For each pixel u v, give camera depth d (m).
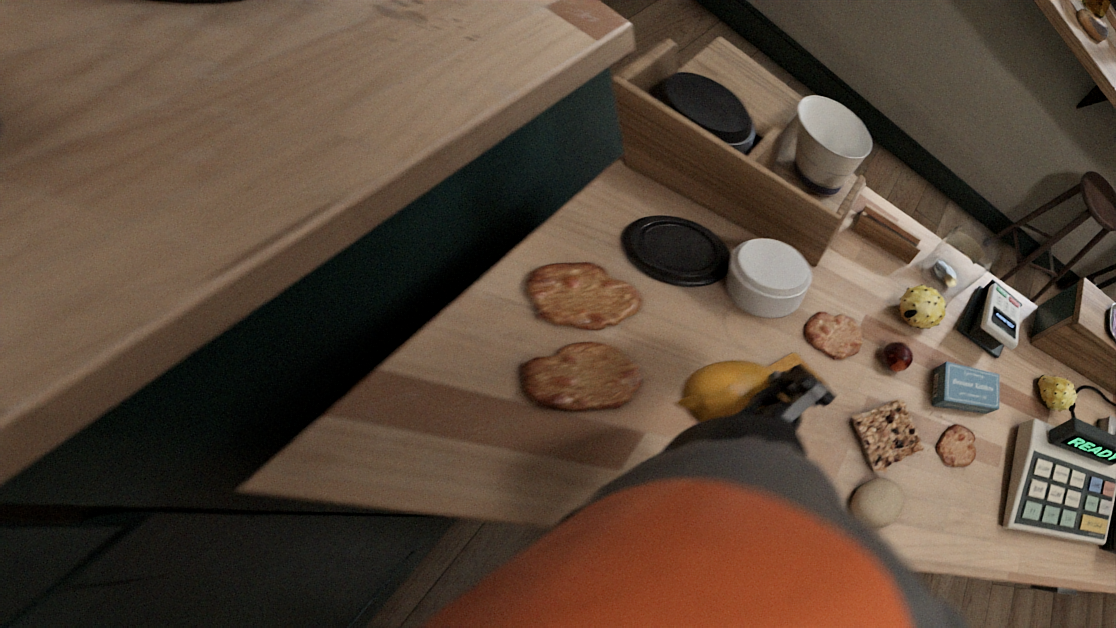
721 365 0.311
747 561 0.096
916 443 0.583
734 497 0.124
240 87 0.295
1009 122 1.641
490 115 0.382
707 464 0.151
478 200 0.443
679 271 0.439
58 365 0.233
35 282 0.235
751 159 0.421
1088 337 0.787
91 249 0.247
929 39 1.414
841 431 0.529
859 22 1.396
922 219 1.848
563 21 0.437
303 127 0.309
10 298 0.229
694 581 0.085
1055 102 1.549
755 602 0.087
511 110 0.398
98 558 0.302
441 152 0.358
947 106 1.616
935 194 1.947
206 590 0.393
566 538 0.099
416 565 0.699
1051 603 1.791
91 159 0.254
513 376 0.349
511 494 0.332
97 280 0.246
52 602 0.291
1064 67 1.438
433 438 0.314
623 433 0.387
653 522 0.102
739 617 0.082
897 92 1.592
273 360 0.343
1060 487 0.723
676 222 0.450
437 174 0.365
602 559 0.085
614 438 0.382
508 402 0.344
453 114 0.364
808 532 0.119
